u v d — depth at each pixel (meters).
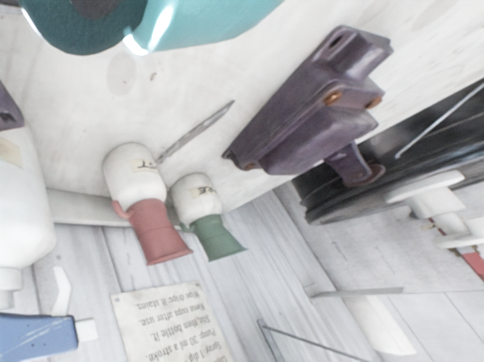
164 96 0.148
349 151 0.172
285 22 0.116
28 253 0.109
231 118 0.180
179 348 0.259
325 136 0.147
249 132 0.190
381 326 0.462
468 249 0.451
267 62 0.137
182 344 0.264
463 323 0.513
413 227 0.556
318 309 0.555
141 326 0.244
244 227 0.531
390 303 0.615
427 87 0.184
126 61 0.122
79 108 0.146
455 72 0.173
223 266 0.399
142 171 0.174
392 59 0.151
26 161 0.119
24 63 0.114
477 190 0.470
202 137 0.197
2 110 0.075
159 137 0.187
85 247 0.253
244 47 0.125
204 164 0.243
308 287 0.577
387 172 0.292
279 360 0.358
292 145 0.165
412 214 0.551
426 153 0.259
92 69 0.123
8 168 0.105
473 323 0.501
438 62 0.160
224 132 0.196
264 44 0.126
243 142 0.198
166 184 0.274
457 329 0.522
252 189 0.341
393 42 0.138
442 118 0.238
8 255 0.100
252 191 0.349
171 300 0.286
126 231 0.302
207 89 0.149
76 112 0.148
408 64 0.157
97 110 0.150
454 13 0.127
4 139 0.111
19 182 0.107
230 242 0.237
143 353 0.230
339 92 0.129
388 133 0.287
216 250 0.246
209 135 0.196
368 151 0.305
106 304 0.235
